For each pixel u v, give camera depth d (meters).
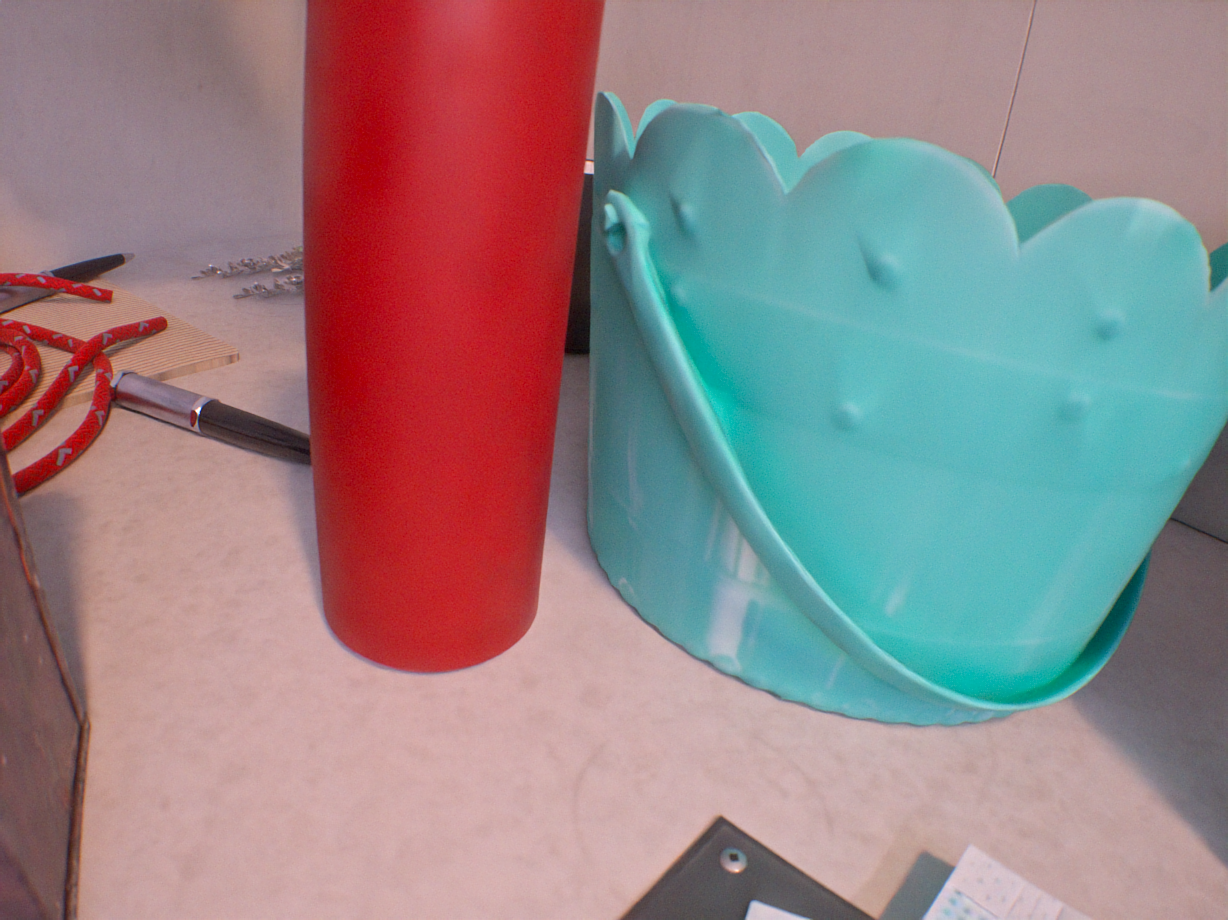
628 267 0.156
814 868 0.137
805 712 0.176
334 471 0.148
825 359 0.136
